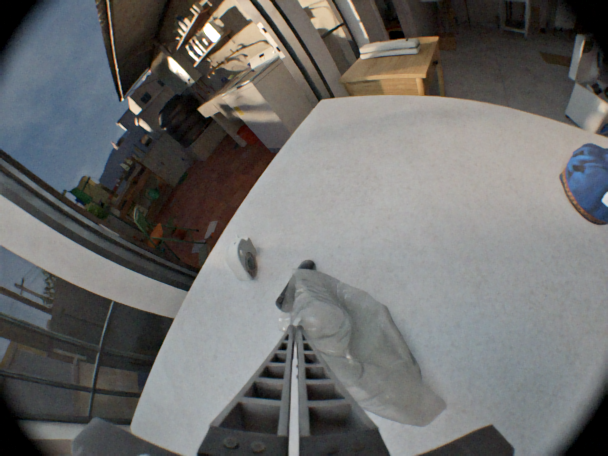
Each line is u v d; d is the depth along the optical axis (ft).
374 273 1.125
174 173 12.529
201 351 1.482
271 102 4.501
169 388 1.442
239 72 6.495
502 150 0.940
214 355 1.394
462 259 0.879
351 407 0.176
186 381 1.389
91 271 1.271
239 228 1.987
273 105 4.574
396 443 0.557
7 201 0.468
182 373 1.461
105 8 1.340
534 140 0.781
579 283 0.362
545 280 0.525
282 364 0.291
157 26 4.494
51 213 0.891
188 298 1.921
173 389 1.411
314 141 2.054
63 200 1.196
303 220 1.601
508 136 0.935
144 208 11.089
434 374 0.684
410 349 0.817
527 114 0.857
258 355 1.220
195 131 10.353
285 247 1.564
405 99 1.681
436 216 1.068
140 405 1.526
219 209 7.323
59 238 0.962
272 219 1.793
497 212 0.846
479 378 0.541
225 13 3.746
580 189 0.394
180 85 9.339
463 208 0.987
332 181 1.642
